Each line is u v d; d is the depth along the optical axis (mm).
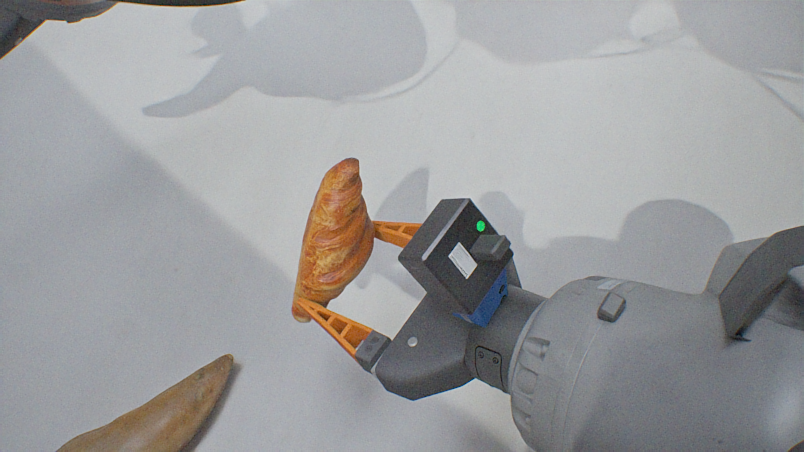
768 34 838
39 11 411
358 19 858
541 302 431
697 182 775
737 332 328
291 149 800
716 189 772
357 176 476
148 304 741
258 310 737
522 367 396
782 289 314
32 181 793
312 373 713
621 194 772
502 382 428
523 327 415
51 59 848
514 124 805
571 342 378
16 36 492
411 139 801
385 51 841
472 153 793
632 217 763
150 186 788
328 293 507
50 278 753
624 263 746
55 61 847
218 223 771
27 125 818
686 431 329
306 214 772
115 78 837
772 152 786
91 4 406
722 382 324
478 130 803
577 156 789
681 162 784
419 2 864
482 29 849
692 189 773
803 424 302
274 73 834
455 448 686
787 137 792
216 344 725
